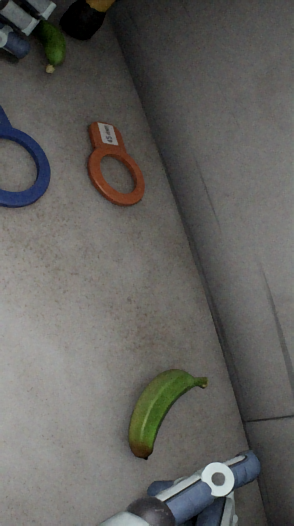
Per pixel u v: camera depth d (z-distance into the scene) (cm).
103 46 43.3
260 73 33.9
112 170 35.9
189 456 29.9
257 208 36.0
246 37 34.4
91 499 22.7
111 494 23.9
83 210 31.8
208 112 39.3
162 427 29.2
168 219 39.0
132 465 26.0
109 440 25.7
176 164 43.3
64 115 34.1
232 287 38.8
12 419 21.6
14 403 22.1
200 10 38.2
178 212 40.6
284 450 34.5
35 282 26.4
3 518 18.2
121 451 25.9
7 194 26.5
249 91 35.2
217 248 39.9
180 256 38.2
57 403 24.2
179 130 42.5
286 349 34.5
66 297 27.8
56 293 27.3
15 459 20.6
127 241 34.0
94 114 37.1
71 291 28.2
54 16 39.0
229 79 36.8
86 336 27.7
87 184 33.1
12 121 29.7
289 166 33.1
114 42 45.5
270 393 35.9
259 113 34.7
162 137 44.5
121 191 35.7
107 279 31.0
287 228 33.8
